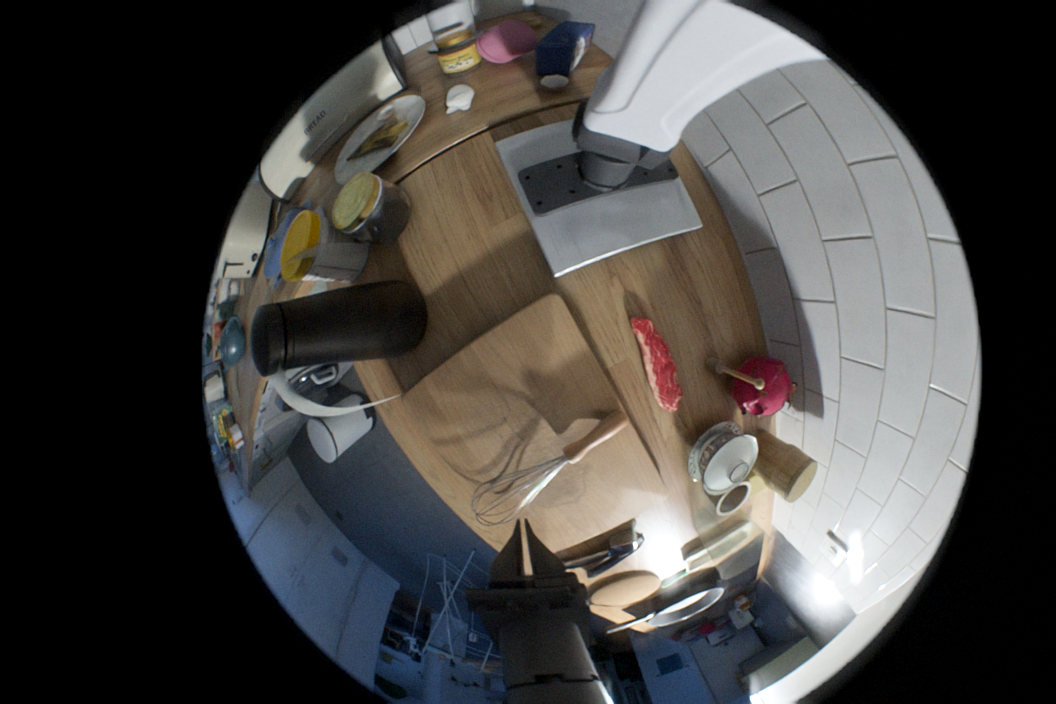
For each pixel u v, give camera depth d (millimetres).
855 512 185
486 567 1506
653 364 309
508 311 276
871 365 151
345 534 1232
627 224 260
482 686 835
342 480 1128
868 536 135
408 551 1370
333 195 164
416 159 196
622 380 318
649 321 297
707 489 314
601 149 140
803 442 327
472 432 279
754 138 150
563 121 210
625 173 204
